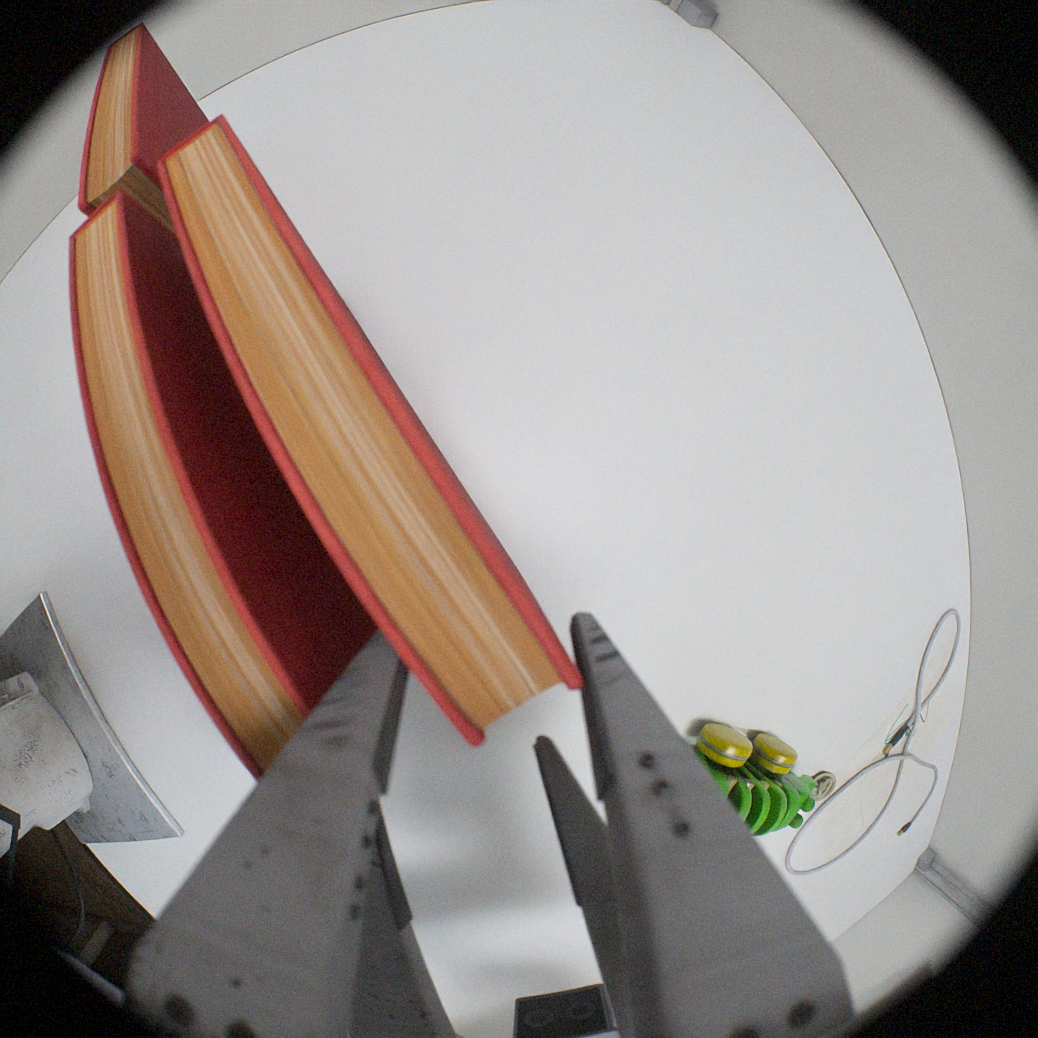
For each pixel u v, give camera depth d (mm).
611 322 291
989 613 329
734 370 303
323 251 267
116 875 281
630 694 84
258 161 251
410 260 275
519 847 318
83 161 61
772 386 307
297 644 95
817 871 375
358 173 263
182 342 95
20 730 195
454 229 275
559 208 281
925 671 359
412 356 281
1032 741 218
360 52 245
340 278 271
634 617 309
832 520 322
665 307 294
